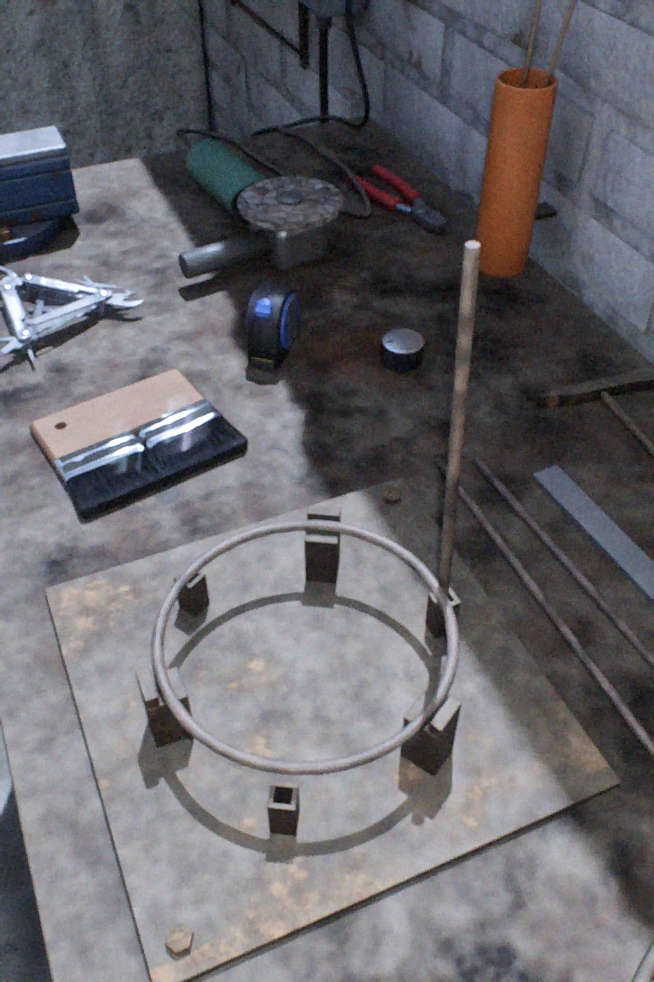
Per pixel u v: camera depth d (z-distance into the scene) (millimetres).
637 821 549
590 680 621
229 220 1083
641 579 676
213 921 502
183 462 764
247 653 630
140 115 2041
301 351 894
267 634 642
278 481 762
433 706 538
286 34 1559
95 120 2009
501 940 500
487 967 491
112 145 2060
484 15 1008
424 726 533
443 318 933
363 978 487
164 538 716
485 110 1059
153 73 1993
